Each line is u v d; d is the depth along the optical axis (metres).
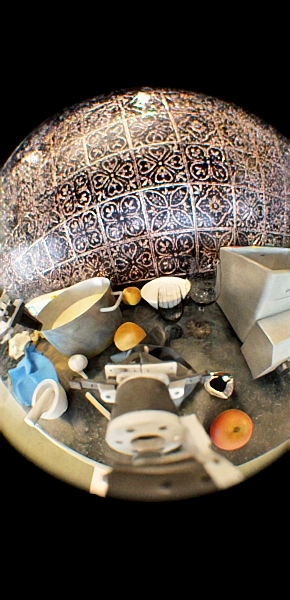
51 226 0.405
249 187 0.267
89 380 0.099
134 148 0.230
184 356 0.249
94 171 0.281
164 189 0.341
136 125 0.151
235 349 0.222
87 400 0.174
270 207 0.288
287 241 0.356
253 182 0.246
